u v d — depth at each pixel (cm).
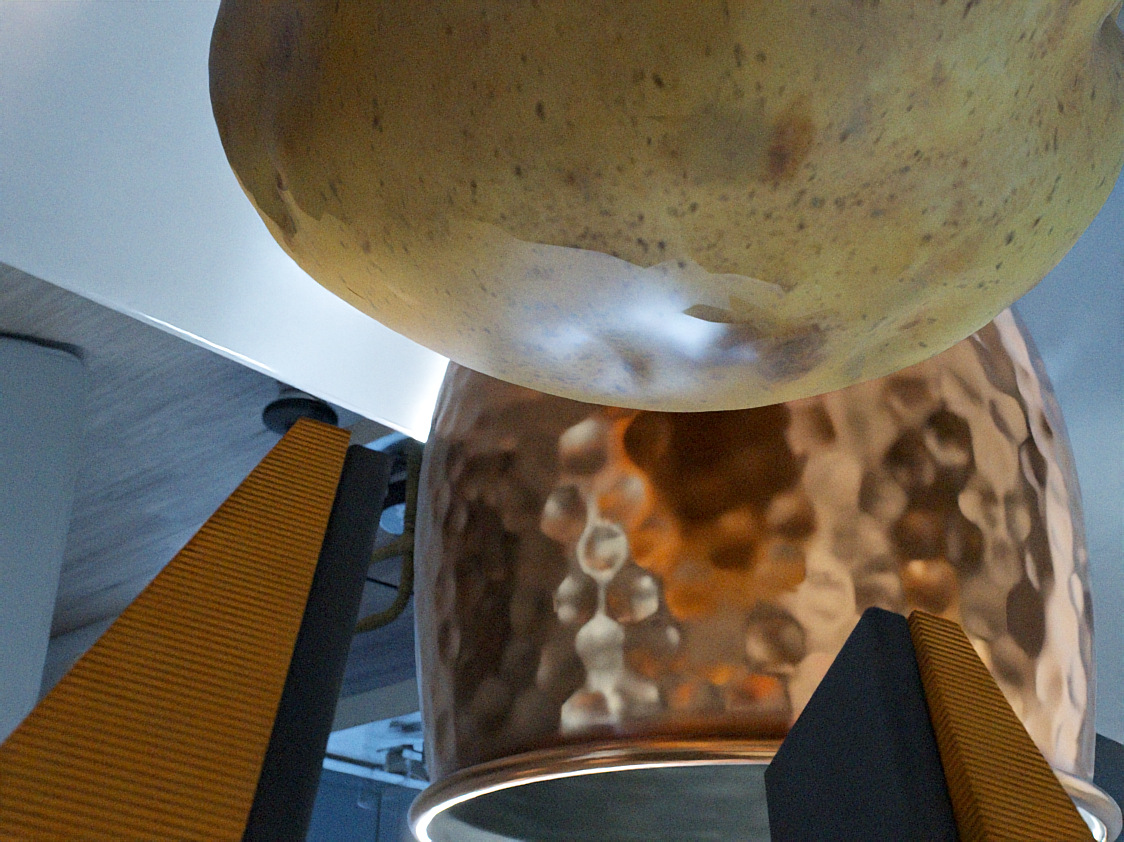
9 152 22.1
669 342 12.0
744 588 17.7
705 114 10.3
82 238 24.1
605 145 10.6
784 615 17.6
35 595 193.3
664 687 17.6
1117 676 44.2
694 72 10.2
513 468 19.6
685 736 17.1
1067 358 27.2
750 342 11.9
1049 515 19.5
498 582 19.2
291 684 5.1
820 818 6.5
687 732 17.4
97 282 25.3
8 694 187.5
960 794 5.8
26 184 22.8
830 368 12.7
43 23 19.6
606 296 11.6
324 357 27.6
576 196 10.9
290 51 12.1
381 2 11.0
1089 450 30.6
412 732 165.5
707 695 17.5
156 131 21.6
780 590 17.7
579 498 18.7
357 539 5.8
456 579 19.9
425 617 20.8
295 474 5.9
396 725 160.1
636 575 18.1
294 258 13.7
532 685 18.4
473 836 22.8
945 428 18.9
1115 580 37.2
